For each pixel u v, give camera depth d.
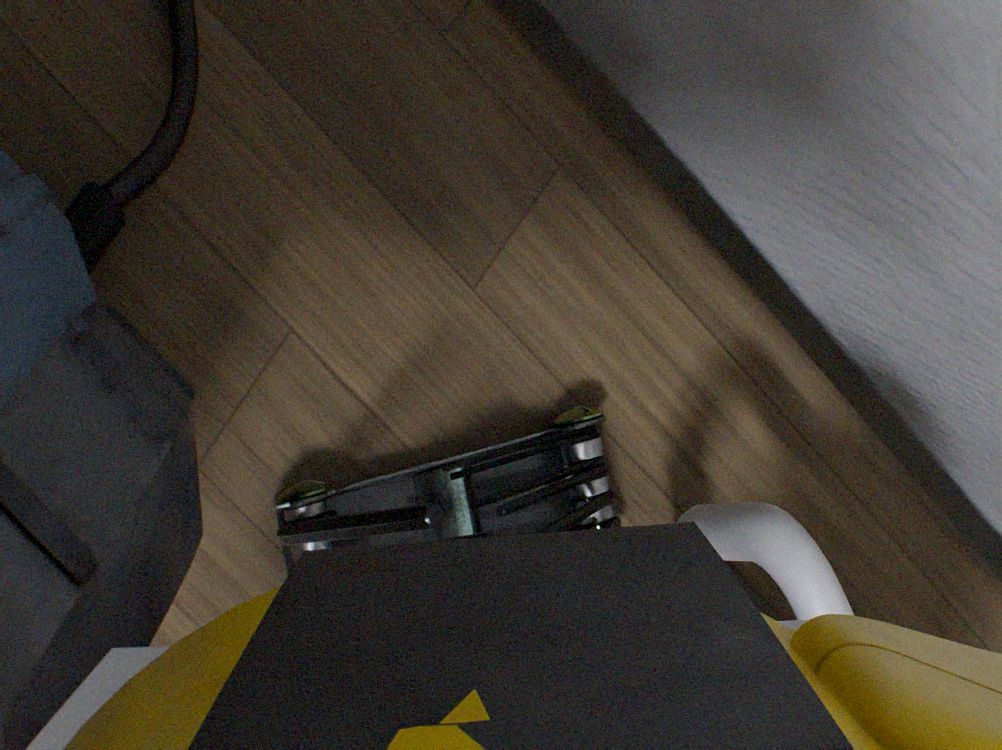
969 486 0.542
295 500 0.376
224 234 0.387
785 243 0.497
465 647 0.071
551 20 0.486
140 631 0.221
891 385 0.524
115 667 0.160
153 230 0.379
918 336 0.482
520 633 0.073
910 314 0.475
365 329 0.403
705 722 0.059
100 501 0.212
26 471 0.204
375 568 0.089
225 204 0.387
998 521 0.547
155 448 0.227
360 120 0.403
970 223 0.411
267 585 0.391
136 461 0.221
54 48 0.368
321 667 0.068
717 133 0.471
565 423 0.410
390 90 0.407
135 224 0.377
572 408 0.415
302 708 0.062
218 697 0.064
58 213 0.238
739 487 0.450
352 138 0.402
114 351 0.235
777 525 0.351
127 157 0.376
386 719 0.061
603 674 0.066
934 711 0.074
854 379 0.541
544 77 0.425
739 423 0.450
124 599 0.215
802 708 0.060
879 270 0.467
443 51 0.413
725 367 0.449
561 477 0.402
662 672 0.065
